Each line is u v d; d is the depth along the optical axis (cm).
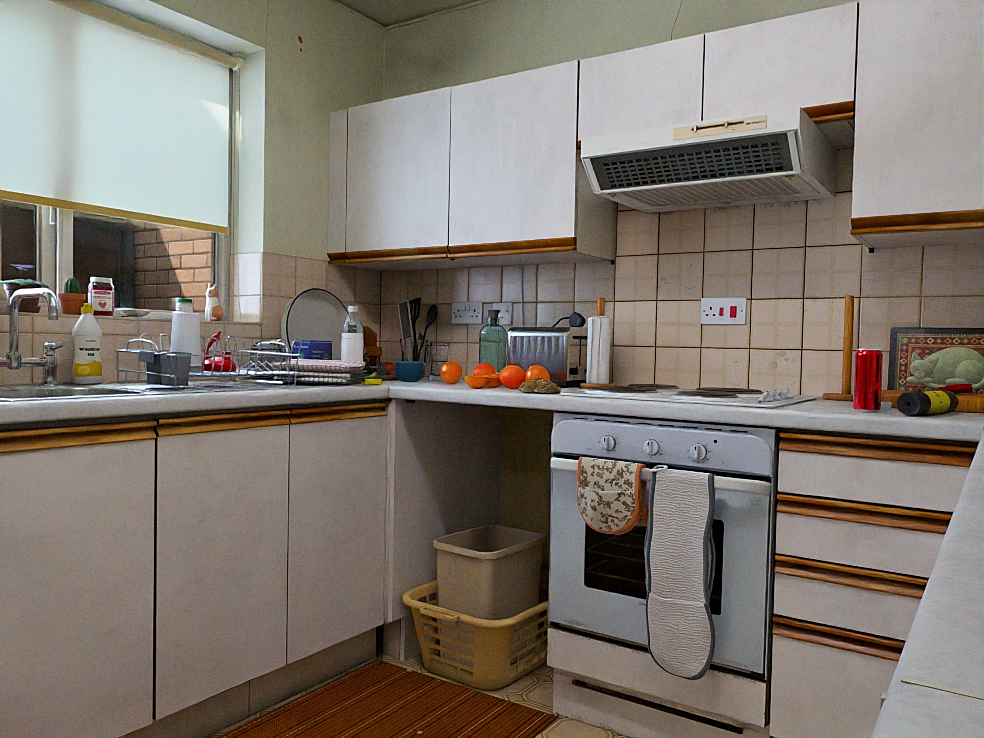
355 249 295.7
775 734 181.1
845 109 199.3
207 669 194.1
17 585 155.9
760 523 182.1
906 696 30.7
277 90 280.8
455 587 246.4
